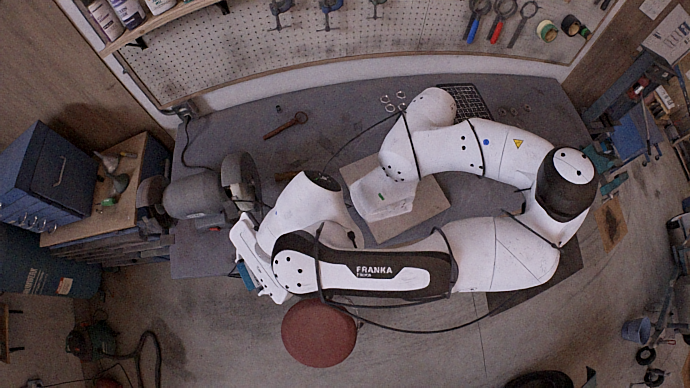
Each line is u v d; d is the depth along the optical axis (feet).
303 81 3.281
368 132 3.114
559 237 0.870
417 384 4.406
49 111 1.715
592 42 2.661
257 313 5.000
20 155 1.256
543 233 0.871
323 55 2.827
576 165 0.774
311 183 1.304
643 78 2.199
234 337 4.770
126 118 2.676
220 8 1.736
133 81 2.225
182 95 2.728
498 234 0.945
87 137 2.559
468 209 2.767
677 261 3.648
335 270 1.016
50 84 1.433
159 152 3.324
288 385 4.409
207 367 4.433
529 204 1.099
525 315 4.831
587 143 3.179
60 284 2.910
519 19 2.400
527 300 4.966
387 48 2.886
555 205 0.836
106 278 5.000
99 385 3.128
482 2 2.200
